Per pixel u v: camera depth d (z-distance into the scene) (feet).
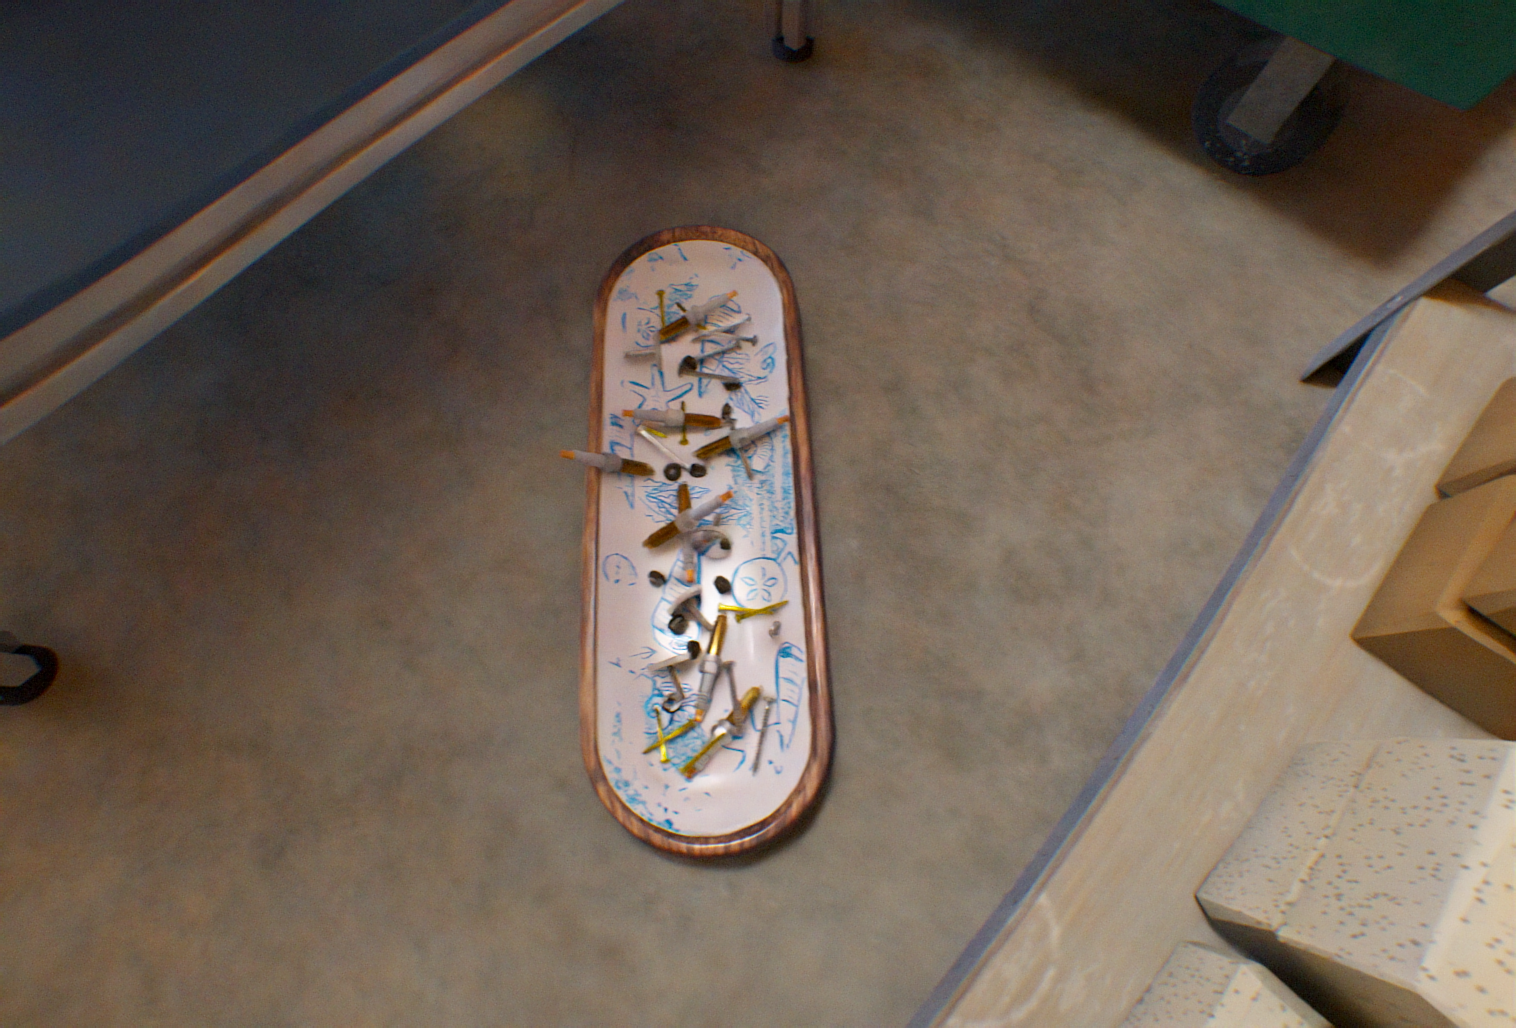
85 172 1.235
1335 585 1.326
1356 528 1.368
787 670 1.600
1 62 1.332
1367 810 0.946
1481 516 1.190
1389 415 1.460
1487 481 1.293
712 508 1.649
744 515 1.762
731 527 1.752
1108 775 1.255
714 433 1.841
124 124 1.279
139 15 1.389
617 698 1.566
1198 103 2.125
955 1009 1.082
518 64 1.568
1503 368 1.501
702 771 1.553
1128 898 1.136
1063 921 1.126
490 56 1.522
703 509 1.650
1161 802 1.190
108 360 1.283
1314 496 1.393
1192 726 1.235
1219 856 1.156
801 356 1.817
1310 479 1.407
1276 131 2.010
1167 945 1.109
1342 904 0.871
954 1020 1.075
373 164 1.457
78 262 1.160
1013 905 1.188
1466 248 1.510
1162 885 1.142
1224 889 1.073
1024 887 1.206
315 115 1.293
